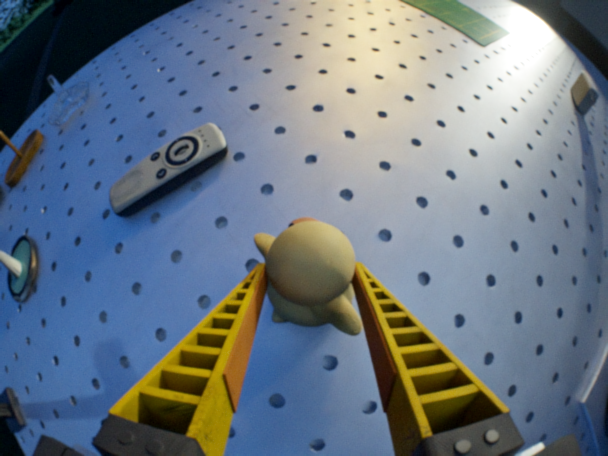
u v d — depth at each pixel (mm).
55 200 276
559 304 197
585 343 173
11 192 297
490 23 409
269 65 330
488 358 198
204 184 265
